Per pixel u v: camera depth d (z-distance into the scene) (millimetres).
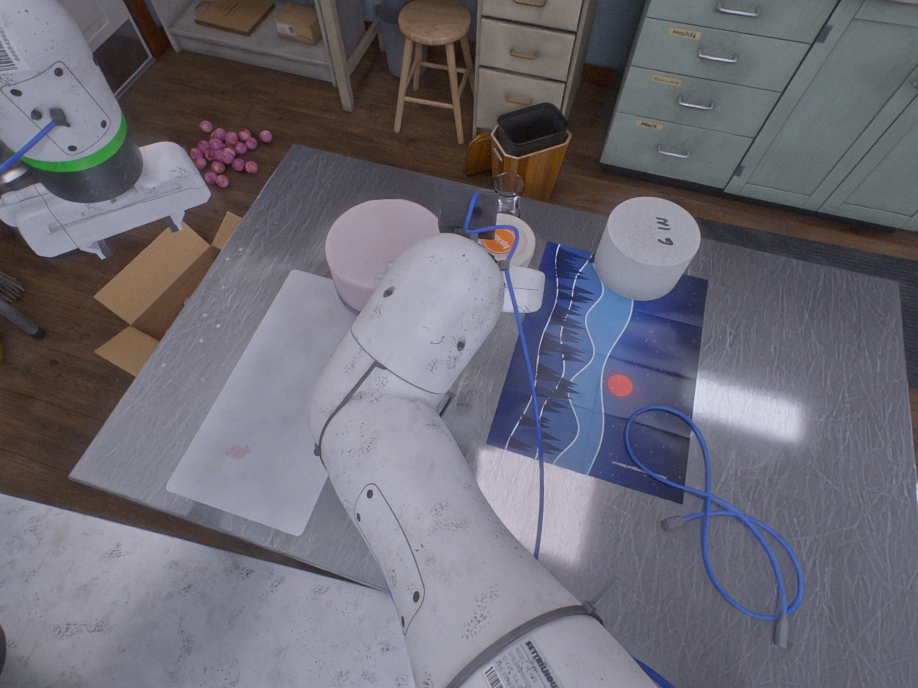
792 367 884
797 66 1693
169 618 784
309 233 1026
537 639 267
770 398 858
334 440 418
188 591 801
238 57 2707
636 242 883
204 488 789
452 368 447
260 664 756
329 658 758
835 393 861
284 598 795
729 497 783
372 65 2717
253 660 758
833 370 881
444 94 2608
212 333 920
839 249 2132
